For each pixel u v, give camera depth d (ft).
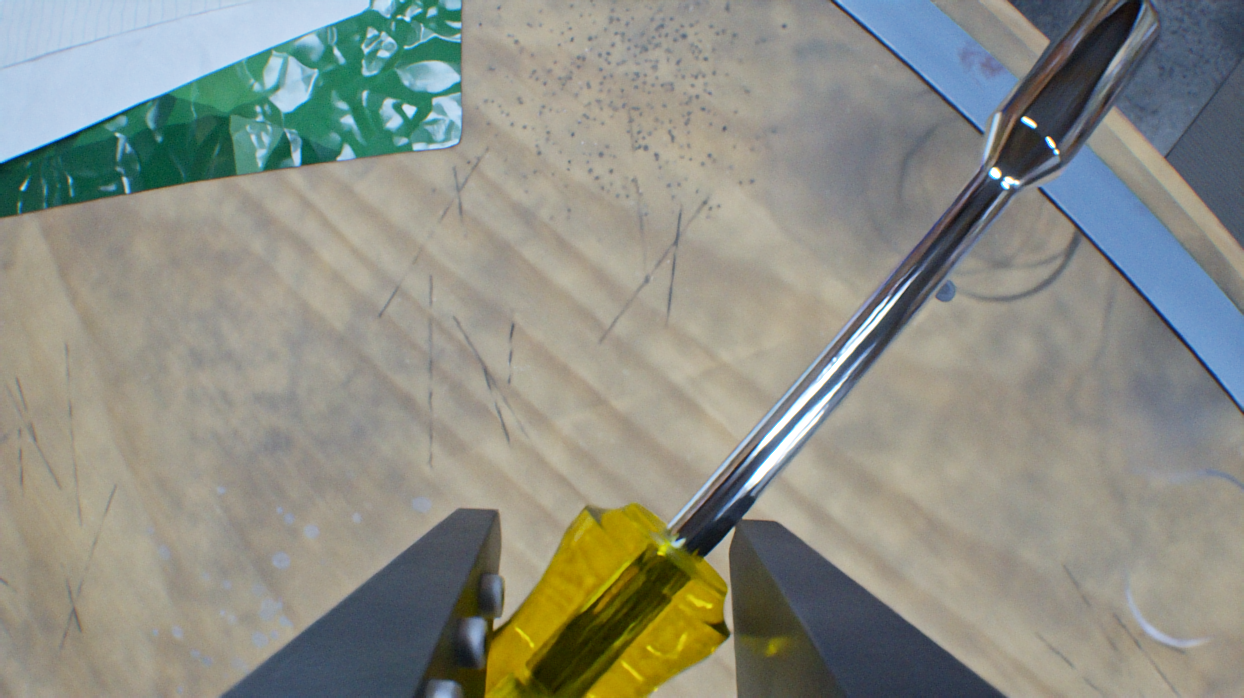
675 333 0.994
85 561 1.043
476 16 1.049
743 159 1.003
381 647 0.268
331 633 0.276
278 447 1.027
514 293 1.015
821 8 1.009
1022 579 0.934
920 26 0.985
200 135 1.070
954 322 0.965
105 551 1.041
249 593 1.017
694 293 0.995
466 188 1.031
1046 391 0.948
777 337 0.983
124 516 1.042
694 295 0.995
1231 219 3.426
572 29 1.035
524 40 1.040
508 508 0.995
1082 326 0.950
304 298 1.039
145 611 1.029
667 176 1.009
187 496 1.034
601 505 0.986
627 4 1.031
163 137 1.076
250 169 1.058
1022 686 0.923
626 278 1.004
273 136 1.059
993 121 0.449
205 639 1.018
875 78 0.996
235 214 1.058
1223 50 3.492
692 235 1.001
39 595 1.047
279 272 1.045
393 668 0.253
